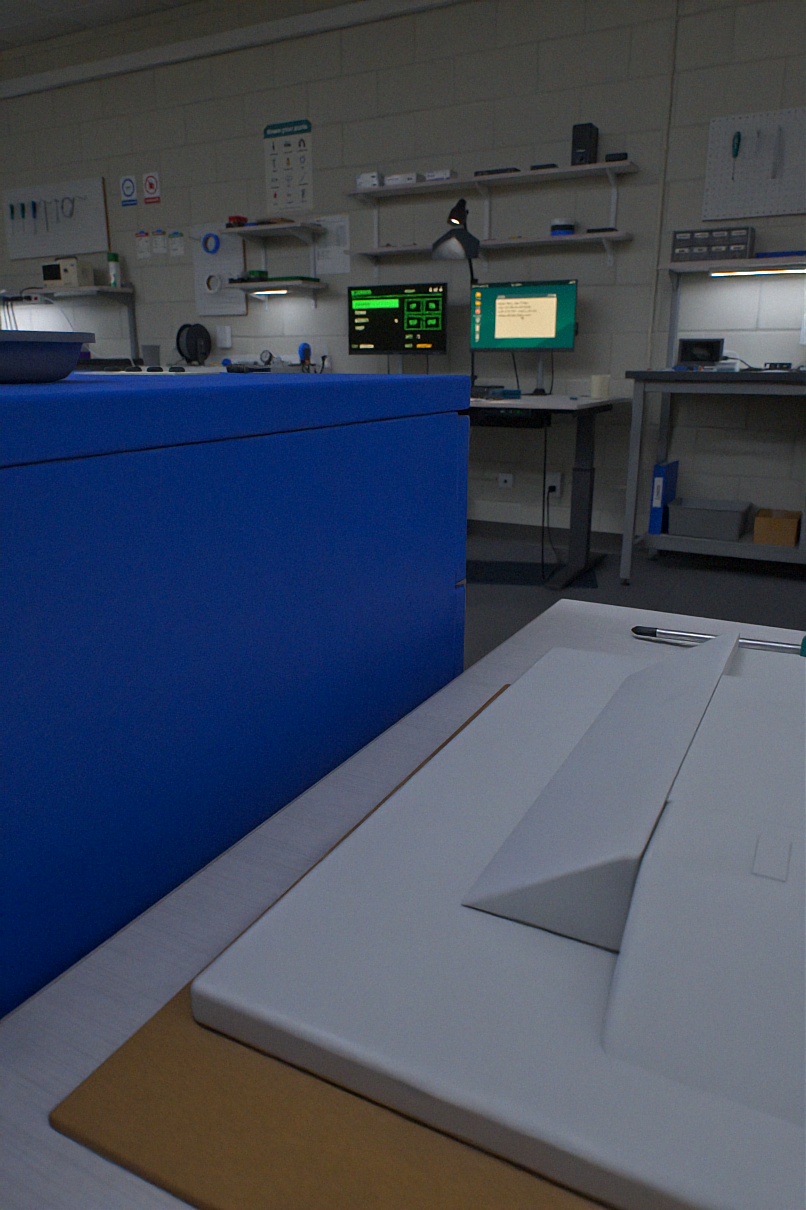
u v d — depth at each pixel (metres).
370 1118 0.193
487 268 4.038
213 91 4.524
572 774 0.311
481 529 4.390
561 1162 0.174
